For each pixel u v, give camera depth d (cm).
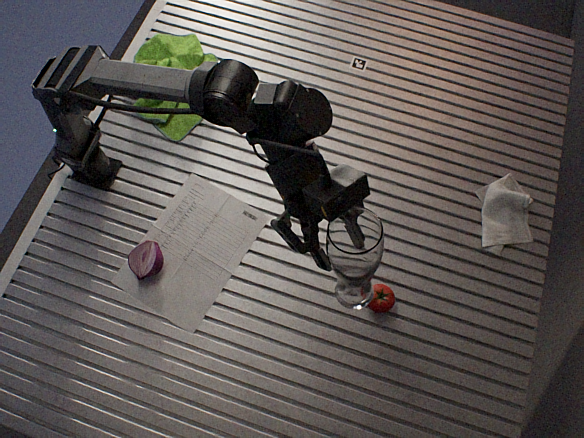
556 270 168.2
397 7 122.6
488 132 108.8
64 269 96.9
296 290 94.9
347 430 85.7
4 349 90.9
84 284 94.6
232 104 52.7
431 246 98.6
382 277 96.2
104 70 60.5
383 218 100.7
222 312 93.1
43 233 98.4
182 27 119.1
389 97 112.8
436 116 110.1
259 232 99.1
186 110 55.5
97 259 96.5
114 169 103.5
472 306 94.2
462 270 96.9
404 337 92.0
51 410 86.0
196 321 92.3
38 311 92.6
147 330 92.7
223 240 98.4
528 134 108.8
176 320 92.3
